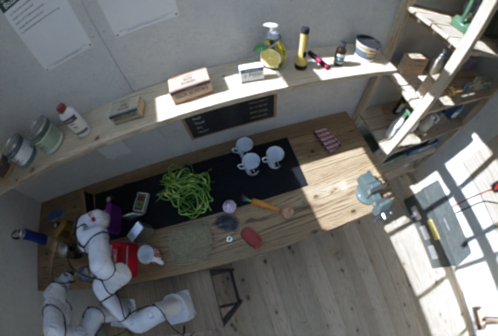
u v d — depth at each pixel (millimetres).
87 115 639
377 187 836
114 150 889
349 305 1415
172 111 605
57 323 365
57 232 790
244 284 1556
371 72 664
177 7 477
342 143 1088
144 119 599
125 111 562
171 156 1088
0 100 397
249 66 603
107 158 916
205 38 597
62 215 928
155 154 1028
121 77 601
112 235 895
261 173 1025
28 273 698
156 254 793
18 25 276
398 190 1855
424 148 1409
